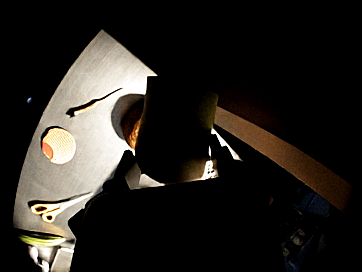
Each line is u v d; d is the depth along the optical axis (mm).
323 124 121
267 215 61
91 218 76
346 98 106
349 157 88
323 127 120
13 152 929
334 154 102
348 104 102
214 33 381
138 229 66
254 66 227
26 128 944
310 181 169
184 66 383
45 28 725
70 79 250
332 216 1493
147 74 314
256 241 51
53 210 319
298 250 1799
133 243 60
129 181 134
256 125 181
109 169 362
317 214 2077
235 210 66
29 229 305
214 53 325
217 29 384
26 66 770
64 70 949
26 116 913
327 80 131
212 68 300
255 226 57
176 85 127
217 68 289
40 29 706
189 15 626
